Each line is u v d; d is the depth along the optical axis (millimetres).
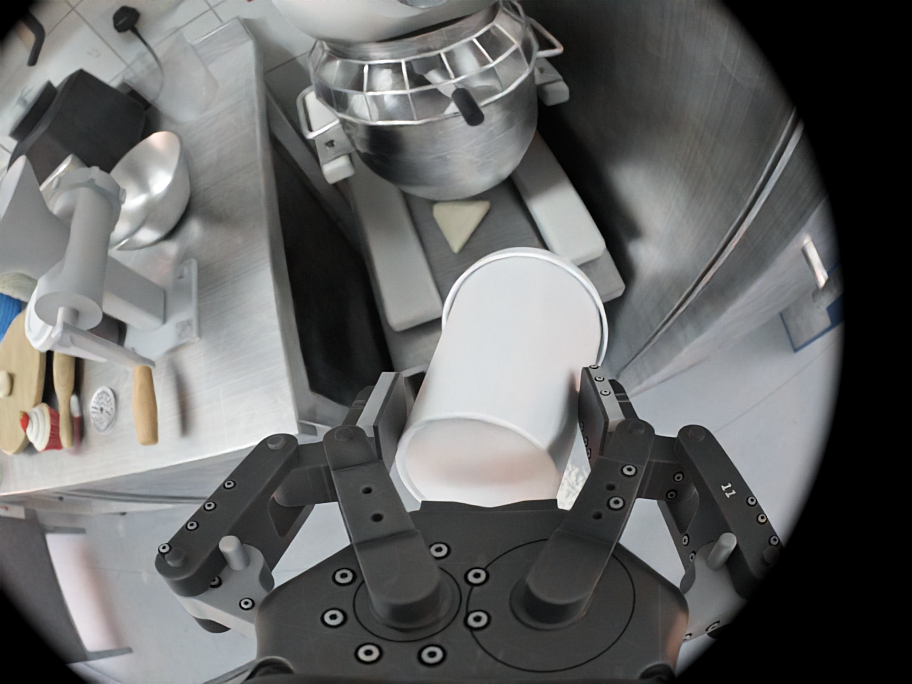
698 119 285
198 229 482
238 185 485
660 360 605
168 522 1366
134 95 646
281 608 63
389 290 697
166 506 1165
